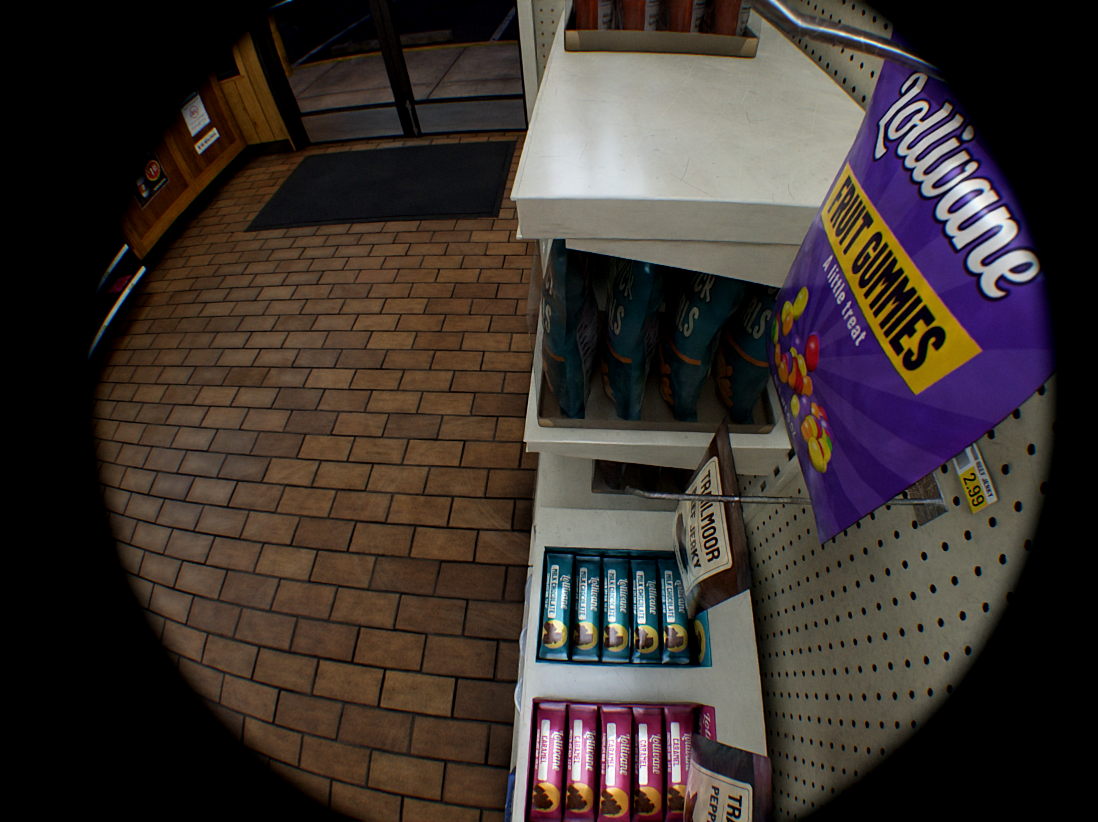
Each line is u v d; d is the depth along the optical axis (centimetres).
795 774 43.2
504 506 133.6
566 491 83.7
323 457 144.6
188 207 242.5
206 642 108.4
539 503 82.4
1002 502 22.4
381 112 271.8
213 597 116.4
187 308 193.3
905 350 11.3
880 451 12.9
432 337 175.5
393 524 130.8
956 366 9.8
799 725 44.8
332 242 217.3
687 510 38.7
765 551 60.3
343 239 218.3
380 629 113.1
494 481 138.5
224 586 118.6
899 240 11.6
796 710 46.2
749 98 34.8
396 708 101.7
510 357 168.4
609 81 37.0
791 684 48.4
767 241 27.3
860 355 13.1
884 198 12.3
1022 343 8.0
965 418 9.9
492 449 145.2
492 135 282.7
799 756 43.3
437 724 99.8
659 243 28.2
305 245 217.2
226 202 252.6
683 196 25.3
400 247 211.7
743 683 54.3
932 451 11.2
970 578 24.3
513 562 123.7
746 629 58.3
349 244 215.4
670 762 46.1
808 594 46.9
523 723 52.4
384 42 234.9
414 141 283.2
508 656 109.4
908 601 30.4
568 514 68.9
